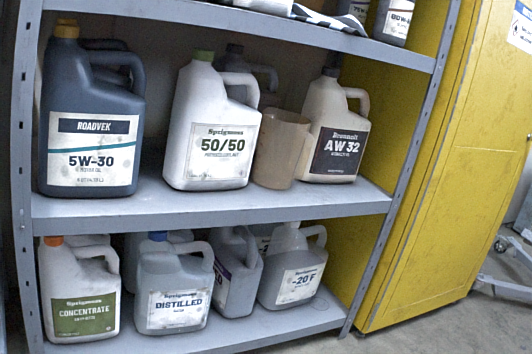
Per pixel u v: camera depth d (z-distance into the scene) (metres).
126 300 1.095
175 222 0.797
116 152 0.740
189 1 0.631
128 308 1.067
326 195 1.022
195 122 0.815
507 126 1.169
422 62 0.931
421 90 1.071
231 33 1.130
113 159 0.743
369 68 1.235
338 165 1.073
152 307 0.953
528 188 2.541
